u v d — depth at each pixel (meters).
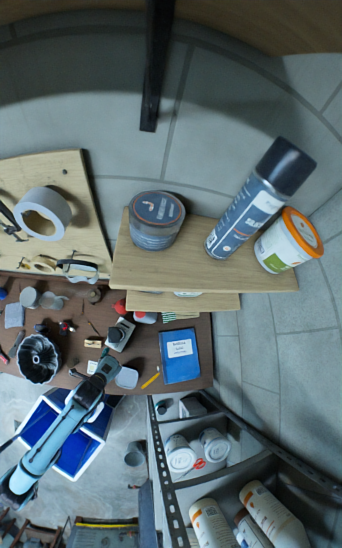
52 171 0.186
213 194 0.286
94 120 0.140
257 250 0.320
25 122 0.108
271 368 0.390
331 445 0.112
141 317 0.562
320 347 0.247
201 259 0.289
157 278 0.253
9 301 0.613
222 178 0.247
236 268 0.299
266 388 0.383
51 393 0.667
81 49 0.053
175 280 0.259
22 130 0.116
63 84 0.083
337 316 0.221
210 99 0.122
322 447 0.126
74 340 0.644
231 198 0.293
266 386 0.386
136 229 0.227
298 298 0.345
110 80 0.094
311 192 0.237
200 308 0.558
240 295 0.644
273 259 0.281
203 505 0.121
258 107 0.119
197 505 0.123
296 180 0.113
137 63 0.080
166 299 0.546
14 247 0.386
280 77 0.075
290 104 0.102
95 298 0.696
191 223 0.327
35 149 0.153
